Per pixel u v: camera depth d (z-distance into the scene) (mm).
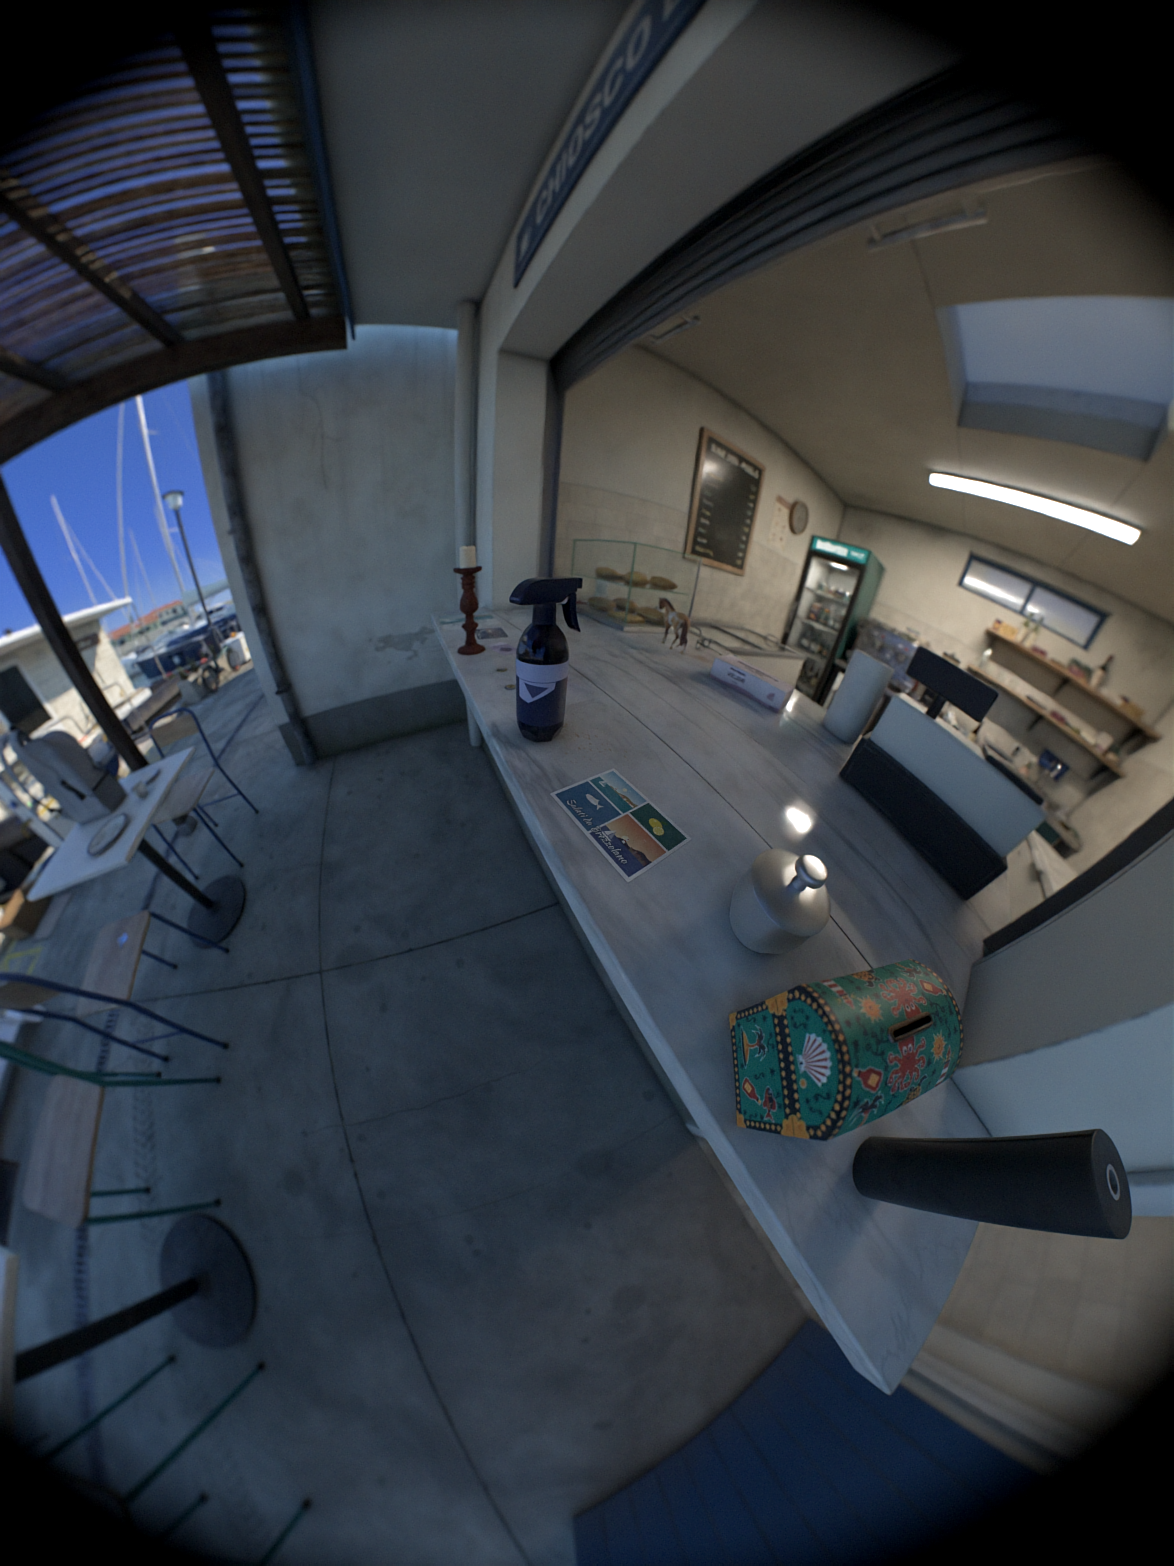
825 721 640
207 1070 486
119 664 2446
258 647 1260
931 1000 91
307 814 1537
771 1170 98
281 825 1451
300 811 1547
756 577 1865
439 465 1097
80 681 464
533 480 872
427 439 965
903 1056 75
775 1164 101
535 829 370
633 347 599
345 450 829
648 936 261
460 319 407
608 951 253
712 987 222
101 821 447
